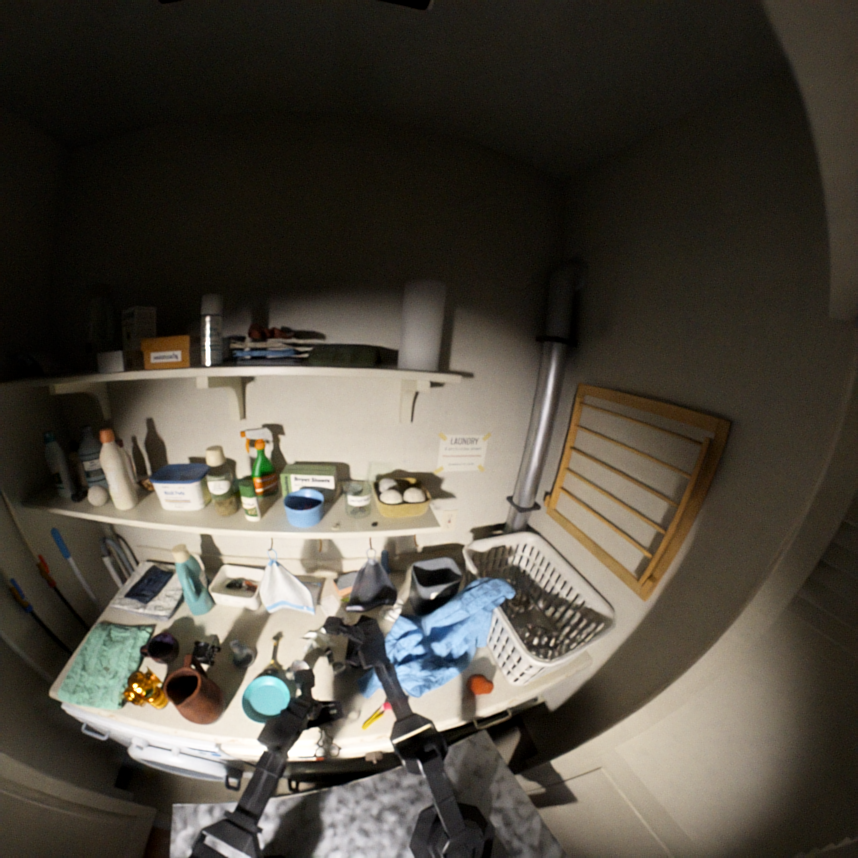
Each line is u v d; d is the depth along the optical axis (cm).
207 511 60.9
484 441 101.2
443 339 85.3
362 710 50.2
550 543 97.6
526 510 103.2
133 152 33.2
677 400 50.1
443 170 65.6
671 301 48.1
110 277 46.8
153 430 67.4
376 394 85.6
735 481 34.8
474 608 65.8
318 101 43.8
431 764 27.5
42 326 37.4
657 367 55.4
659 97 23.3
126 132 28.4
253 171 51.4
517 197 73.9
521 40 22.1
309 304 71.5
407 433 92.5
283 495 74.9
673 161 33.6
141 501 55.8
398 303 78.2
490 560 100.0
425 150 61.7
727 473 36.8
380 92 42.6
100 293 38.7
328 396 81.8
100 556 64.2
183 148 40.0
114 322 42.4
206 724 32.8
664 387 53.7
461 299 82.4
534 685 58.2
